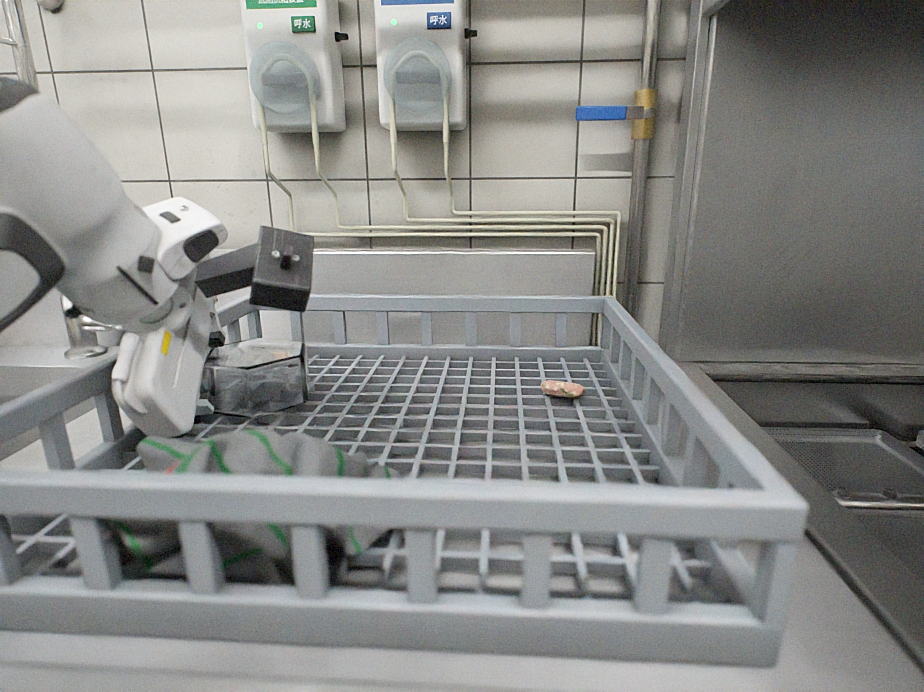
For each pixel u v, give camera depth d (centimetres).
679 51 73.9
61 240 37.9
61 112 36.3
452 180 80.6
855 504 52.5
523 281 81.1
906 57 66.1
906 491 65.3
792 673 29.3
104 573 30.9
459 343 84.5
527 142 78.4
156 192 84.0
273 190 82.7
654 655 29.8
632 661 30.1
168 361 48.2
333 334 85.5
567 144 78.1
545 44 74.7
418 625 30.3
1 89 33.7
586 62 75.0
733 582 31.9
